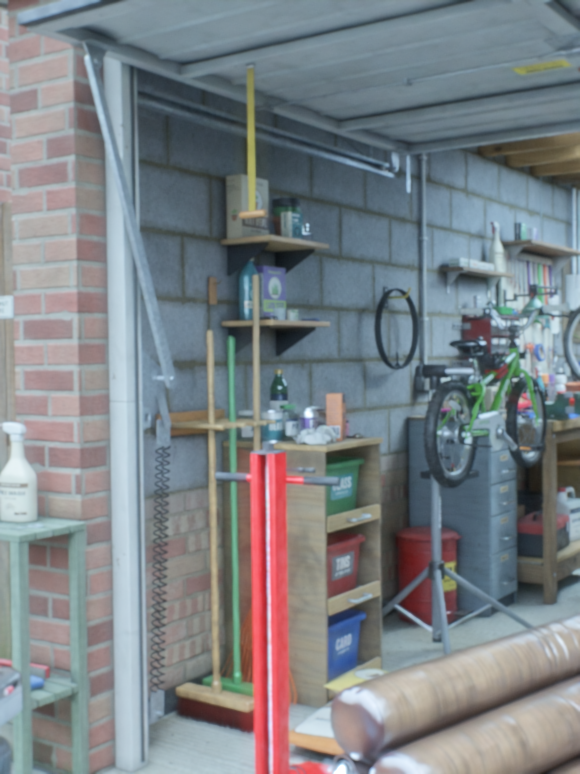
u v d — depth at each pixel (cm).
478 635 443.0
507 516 488.0
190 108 326.5
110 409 300.8
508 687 175.7
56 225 294.2
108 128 282.9
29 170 299.8
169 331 349.2
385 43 291.2
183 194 354.8
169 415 346.1
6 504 292.0
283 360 406.5
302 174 417.0
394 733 156.4
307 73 321.1
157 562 314.2
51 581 300.0
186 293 356.5
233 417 345.0
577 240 701.9
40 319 299.2
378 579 382.3
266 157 395.9
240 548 370.2
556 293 560.4
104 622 300.2
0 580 375.0
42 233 297.6
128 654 299.8
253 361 355.8
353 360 451.9
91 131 294.6
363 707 156.2
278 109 351.5
